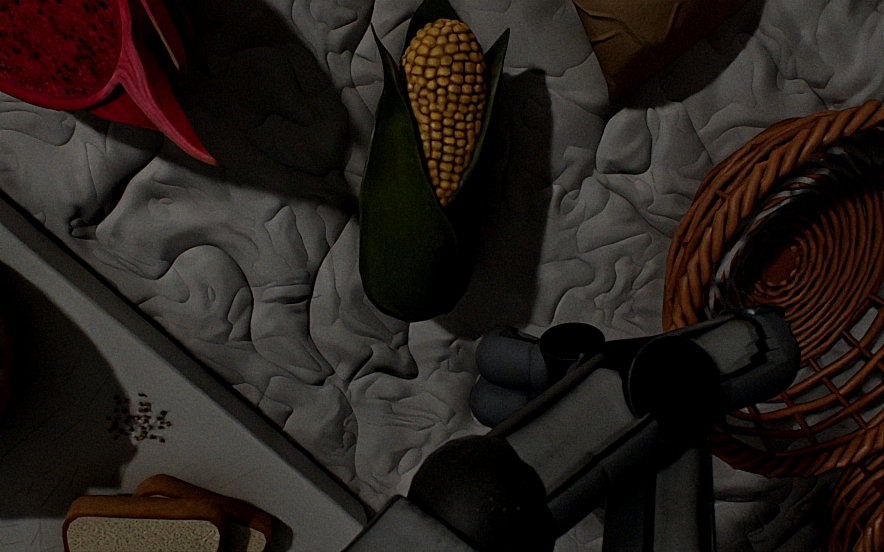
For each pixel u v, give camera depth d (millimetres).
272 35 320
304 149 346
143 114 267
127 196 345
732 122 366
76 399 370
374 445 438
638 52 311
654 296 406
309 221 363
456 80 290
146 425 383
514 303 403
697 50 348
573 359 150
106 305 354
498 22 331
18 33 256
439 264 316
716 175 364
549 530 99
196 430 389
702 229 347
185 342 386
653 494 115
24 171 333
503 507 96
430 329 404
